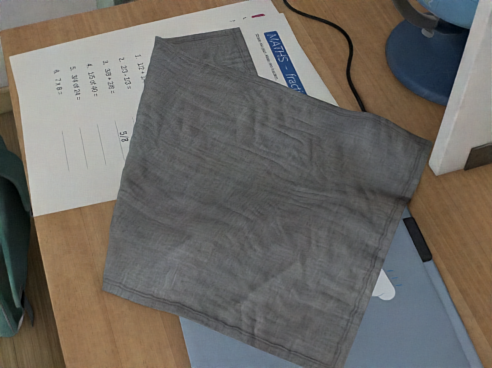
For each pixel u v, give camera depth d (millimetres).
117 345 574
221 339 555
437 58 753
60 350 1371
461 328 567
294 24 816
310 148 697
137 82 751
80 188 666
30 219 1554
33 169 678
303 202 643
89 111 725
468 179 684
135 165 670
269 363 544
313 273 591
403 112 736
